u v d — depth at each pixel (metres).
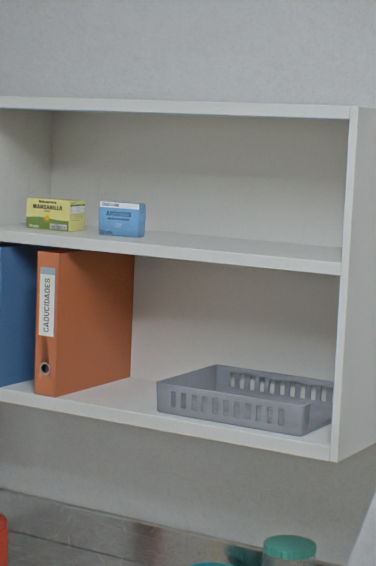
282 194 2.599
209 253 2.382
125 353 2.806
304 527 2.664
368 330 2.338
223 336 2.703
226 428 2.386
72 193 2.871
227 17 2.643
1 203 2.751
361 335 2.311
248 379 2.662
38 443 3.010
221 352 2.709
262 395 2.646
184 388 2.455
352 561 2.614
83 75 2.844
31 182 2.835
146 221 2.775
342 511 2.615
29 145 2.815
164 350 2.783
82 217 2.695
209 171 2.682
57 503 2.970
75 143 2.853
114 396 2.626
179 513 2.823
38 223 2.690
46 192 2.888
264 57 2.608
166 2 2.715
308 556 2.506
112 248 2.495
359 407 2.339
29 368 2.751
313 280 2.581
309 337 2.598
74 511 2.944
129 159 2.783
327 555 2.642
